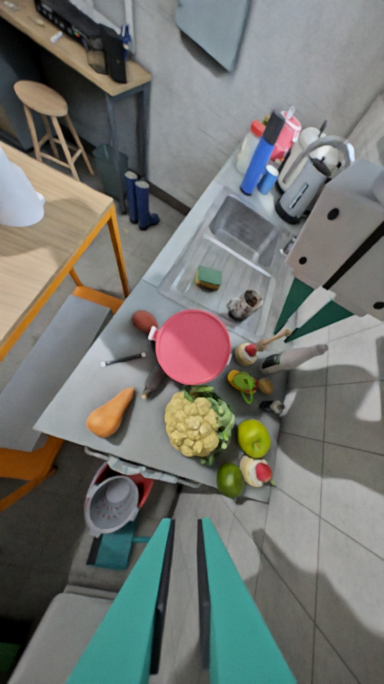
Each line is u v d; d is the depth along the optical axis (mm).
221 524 589
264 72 1025
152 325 450
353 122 1067
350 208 97
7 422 766
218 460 449
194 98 1196
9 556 808
